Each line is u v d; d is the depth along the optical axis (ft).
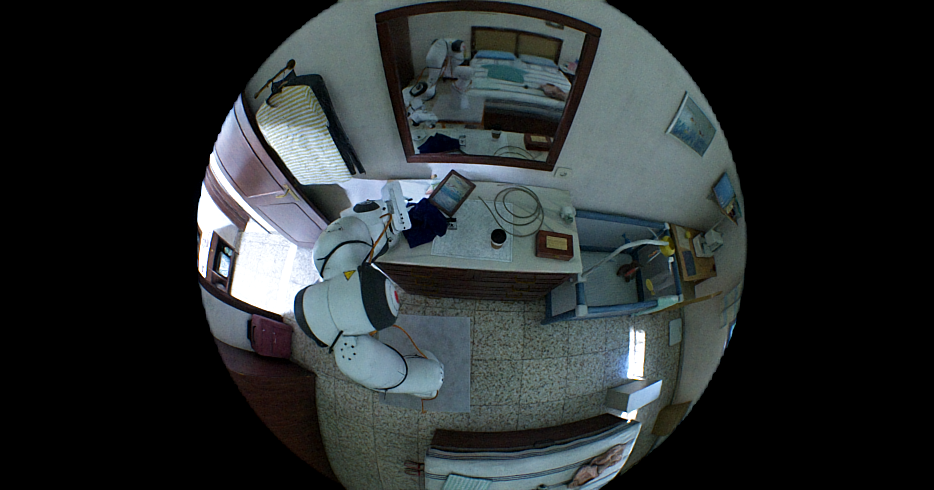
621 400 3.712
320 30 0.968
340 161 2.636
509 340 5.355
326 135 2.164
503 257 3.200
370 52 1.597
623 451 2.017
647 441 2.992
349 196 4.357
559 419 4.306
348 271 1.106
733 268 2.487
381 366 1.092
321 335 0.973
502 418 4.418
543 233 3.171
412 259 3.169
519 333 5.431
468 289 4.400
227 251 5.096
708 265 3.632
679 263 3.836
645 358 4.843
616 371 4.793
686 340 4.542
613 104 2.014
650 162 2.721
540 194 3.696
